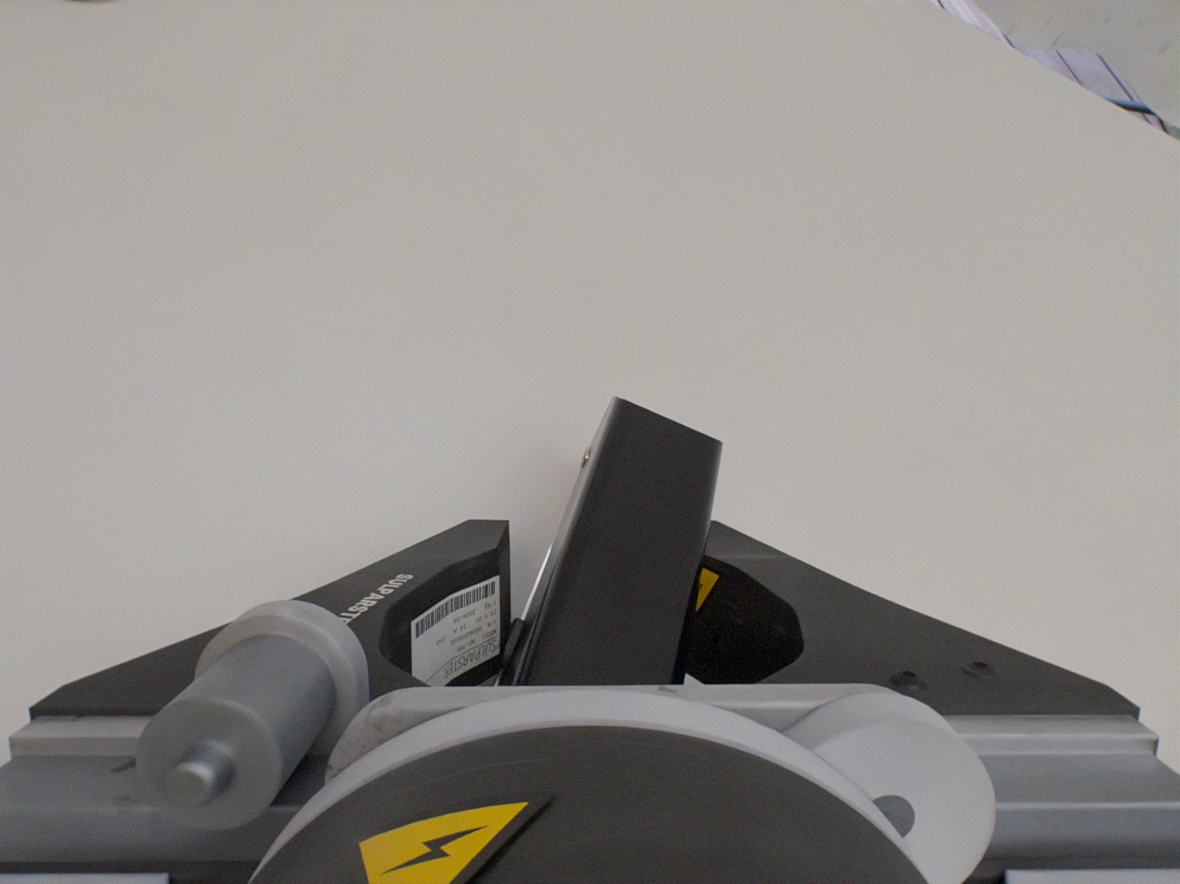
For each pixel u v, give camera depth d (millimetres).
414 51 245
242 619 69
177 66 218
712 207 249
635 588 116
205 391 178
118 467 166
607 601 113
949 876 53
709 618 130
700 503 134
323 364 189
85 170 195
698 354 221
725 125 269
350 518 174
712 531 145
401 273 207
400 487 180
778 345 231
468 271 213
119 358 176
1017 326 263
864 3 329
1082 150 323
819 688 57
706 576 129
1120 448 249
